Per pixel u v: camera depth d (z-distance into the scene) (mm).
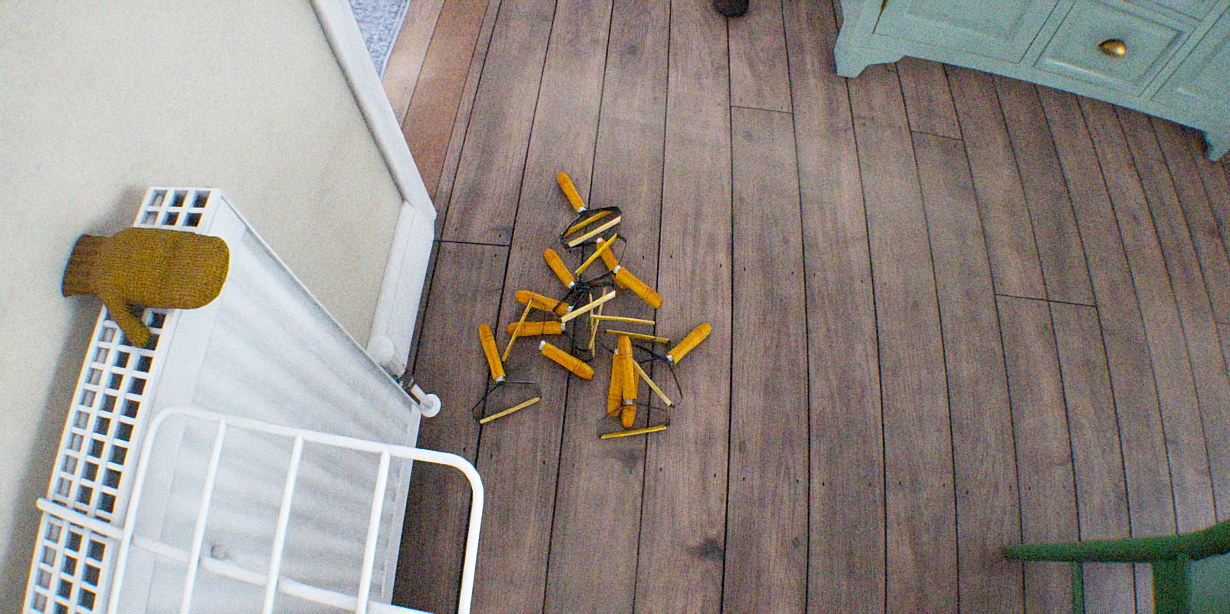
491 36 1502
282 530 316
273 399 539
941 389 1113
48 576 315
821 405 1111
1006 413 1087
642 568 1009
